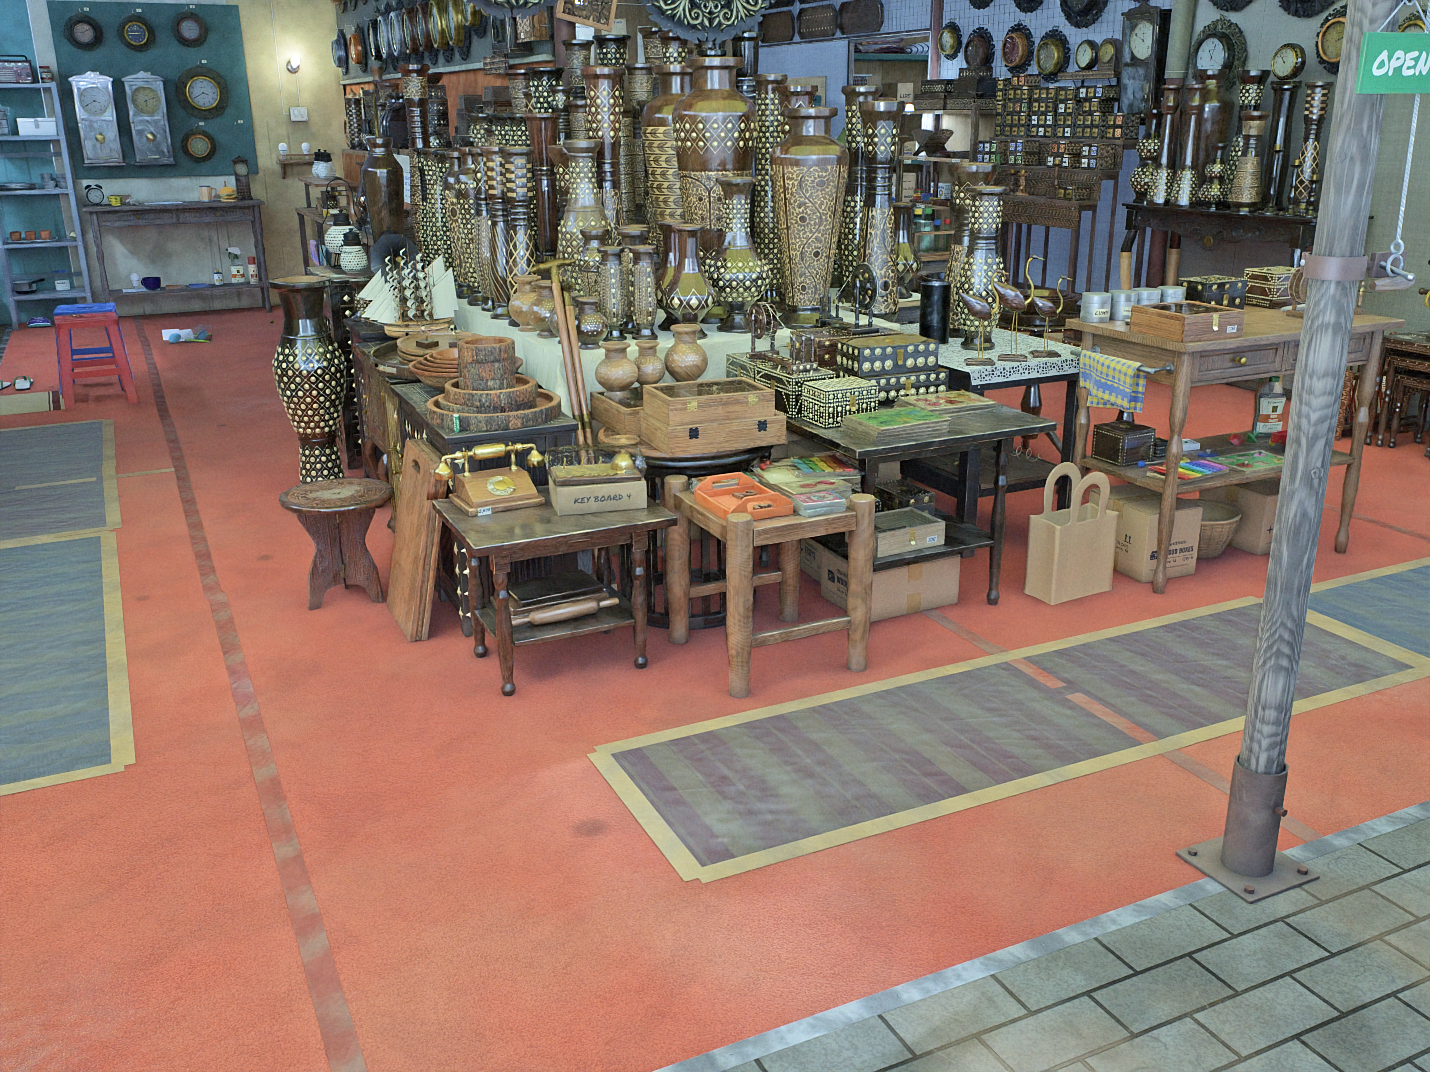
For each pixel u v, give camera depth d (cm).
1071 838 245.4
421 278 445.0
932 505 368.6
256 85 884.8
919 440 322.6
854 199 438.2
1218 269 632.1
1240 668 318.6
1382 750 277.8
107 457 523.6
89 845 245.9
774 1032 194.2
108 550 411.8
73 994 204.2
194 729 291.9
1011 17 746.1
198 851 243.6
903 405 352.3
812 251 387.7
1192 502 409.5
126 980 207.4
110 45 838.6
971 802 258.2
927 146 796.0
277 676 319.0
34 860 241.1
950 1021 196.4
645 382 359.6
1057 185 666.2
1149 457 385.3
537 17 497.6
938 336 409.9
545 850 242.9
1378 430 523.3
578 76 474.4
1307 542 211.4
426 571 335.2
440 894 229.5
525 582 327.0
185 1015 199.3
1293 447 208.2
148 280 866.1
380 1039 193.8
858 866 236.9
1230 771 269.6
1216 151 577.8
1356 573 382.8
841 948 213.8
